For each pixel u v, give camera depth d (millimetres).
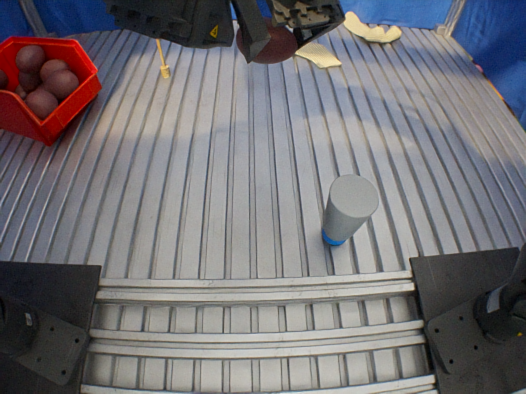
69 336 312
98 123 597
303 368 341
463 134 572
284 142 548
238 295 363
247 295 363
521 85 591
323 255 426
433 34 832
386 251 428
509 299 252
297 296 363
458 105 626
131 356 335
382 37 760
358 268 415
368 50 744
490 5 644
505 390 280
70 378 287
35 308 328
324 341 337
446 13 798
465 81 686
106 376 328
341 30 805
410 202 476
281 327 381
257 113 592
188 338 333
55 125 510
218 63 696
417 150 542
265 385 330
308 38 343
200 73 673
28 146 550
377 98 627
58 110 506
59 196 480
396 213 464
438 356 307
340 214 344
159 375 333
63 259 416
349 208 341
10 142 568
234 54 721
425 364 340
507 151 549
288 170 511
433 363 310
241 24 314
